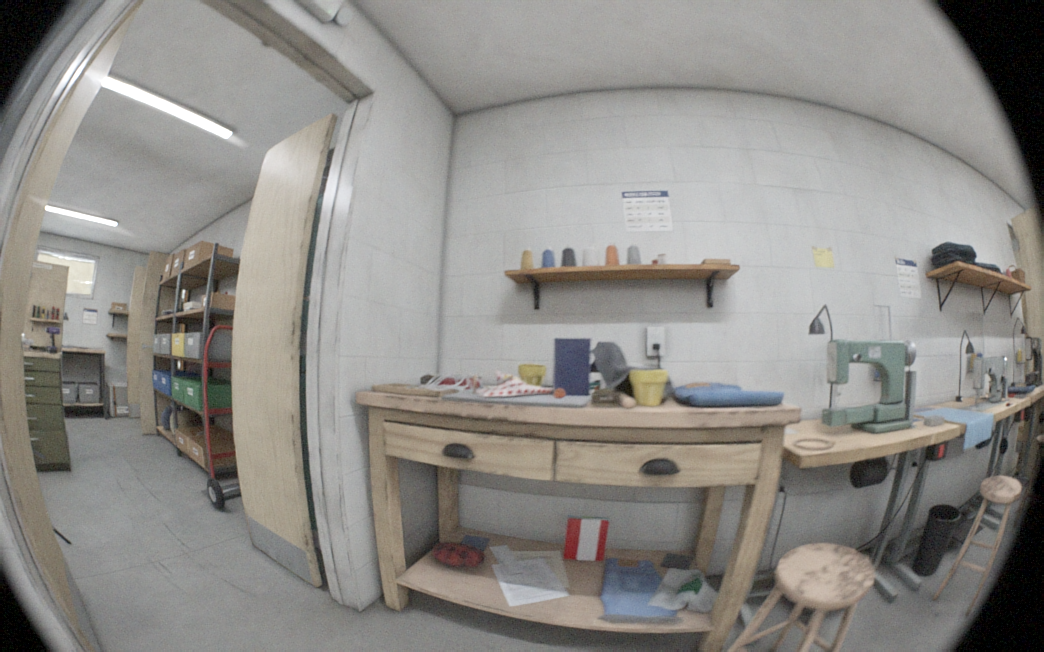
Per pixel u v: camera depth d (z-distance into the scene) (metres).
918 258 0.789
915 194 0.759
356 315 1.112
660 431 0.780
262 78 1.122
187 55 0.723
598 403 0.852
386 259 1.260
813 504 0.987
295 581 1.049
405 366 1.388
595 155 1.442
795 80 0.928
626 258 1.377
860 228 0.960
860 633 0.346
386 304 1.269
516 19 1.006
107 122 0.763
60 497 0.579
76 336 2.065
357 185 1.073
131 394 2.655
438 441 0.963
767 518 0.649
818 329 0.823
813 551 0.517
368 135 1.089
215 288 2.523
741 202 1.203
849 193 0.976
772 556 1.027
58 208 1.107
